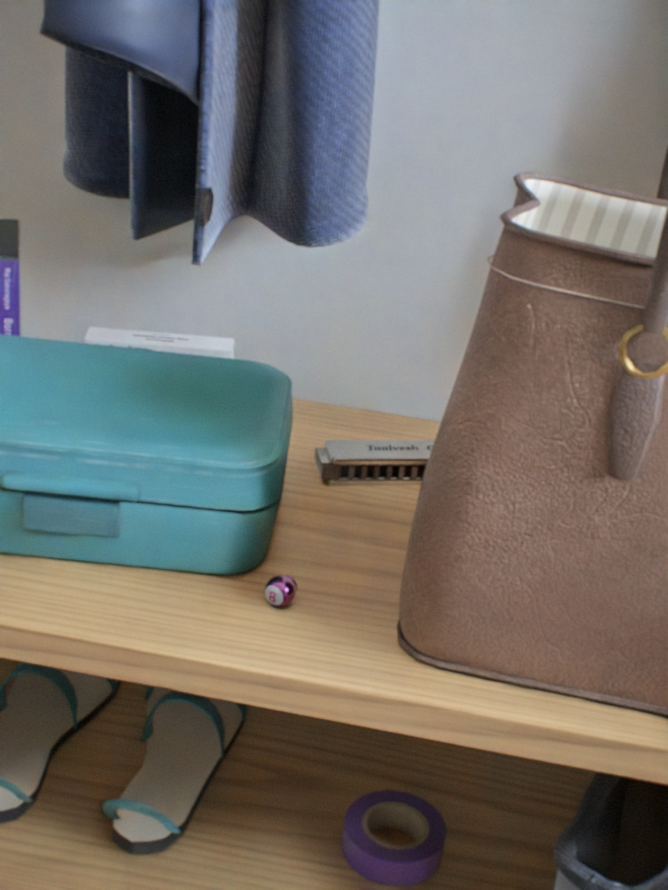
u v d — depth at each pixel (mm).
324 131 761
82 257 918
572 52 804
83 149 815
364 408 929
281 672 637
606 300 561
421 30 814
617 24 793
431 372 909
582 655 627
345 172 781
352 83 754
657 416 570
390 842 825
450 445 608
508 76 816
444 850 823
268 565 721
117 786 846
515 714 625
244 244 893
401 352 906
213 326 922
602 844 766
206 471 673
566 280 564
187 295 916
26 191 904
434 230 866
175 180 780
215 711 856
